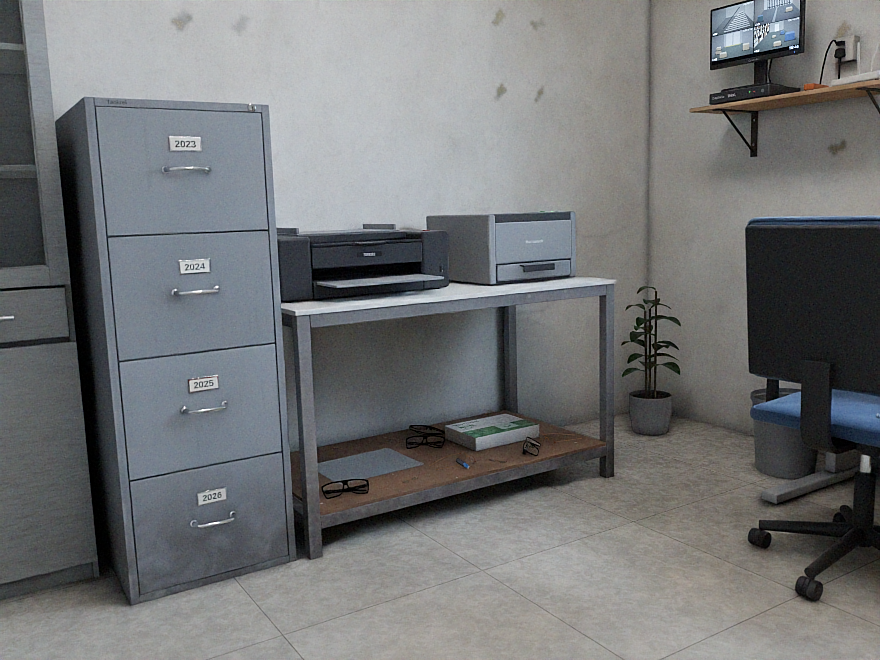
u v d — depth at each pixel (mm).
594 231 3691
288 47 2823
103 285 1999
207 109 2089
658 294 3865
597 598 2085
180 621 2033
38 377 2143
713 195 3534
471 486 2658
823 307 1934
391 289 2637
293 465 2819
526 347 3549
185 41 2635
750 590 2102
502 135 3356
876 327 1841
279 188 2861
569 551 2373
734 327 3512
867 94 2872
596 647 1854
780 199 3257
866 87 2687
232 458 2228
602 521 2590
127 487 2084
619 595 2097
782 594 2076
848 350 1906
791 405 2181
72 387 2191
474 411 3434
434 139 3182
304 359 2287
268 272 2226
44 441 2168
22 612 2106
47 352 2148
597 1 3553
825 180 3085
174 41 2616
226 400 2201
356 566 2317
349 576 2255
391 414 3213
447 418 3362
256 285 2211
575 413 3751
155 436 2108
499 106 3332
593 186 3658
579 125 3574
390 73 3047
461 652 1851
